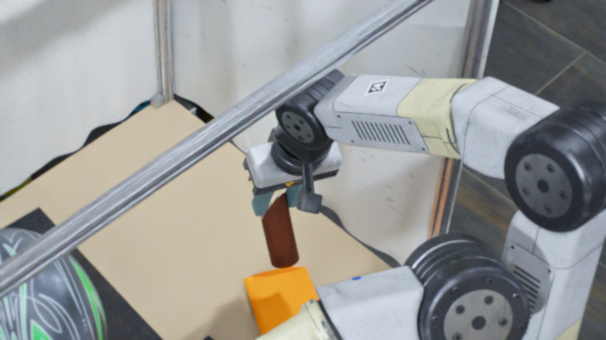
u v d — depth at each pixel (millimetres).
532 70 3425
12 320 1582
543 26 3552
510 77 3402
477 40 1520
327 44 1291
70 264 1675
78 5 1941
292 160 1464
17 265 1090
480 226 3042
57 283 1629
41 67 1950
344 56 1298
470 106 1193
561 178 1117
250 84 2009
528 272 1211
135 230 2008
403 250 1952
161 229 2012
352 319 1082
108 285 1929
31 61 1925
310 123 1375
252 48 1952
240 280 1949
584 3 3630
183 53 2137
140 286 1934
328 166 1526
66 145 2100
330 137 1379
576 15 3591
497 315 1091
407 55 1689
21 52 1894
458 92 1222
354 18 1721
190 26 2079
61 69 1974
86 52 2023
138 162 2107
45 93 1993
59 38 1927
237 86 2033
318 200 1451
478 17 1492
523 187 1157
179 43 2125
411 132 1268
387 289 1103
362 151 1871
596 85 3396
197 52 2111
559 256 1173
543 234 1176
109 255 1972
